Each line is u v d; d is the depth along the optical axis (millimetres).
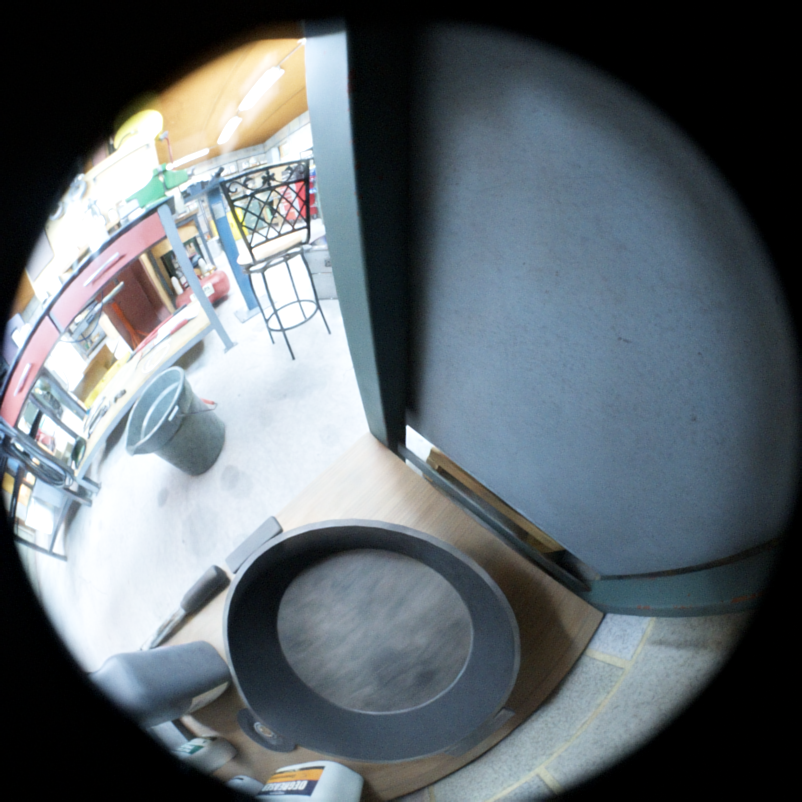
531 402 182
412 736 95
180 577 424
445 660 199
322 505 332
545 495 244
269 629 204
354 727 109
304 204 469
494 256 121
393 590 263
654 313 66
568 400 151
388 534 244
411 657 204
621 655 105
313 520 318
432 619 238
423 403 318
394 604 251
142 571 382
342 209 110
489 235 111
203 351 1048
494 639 180
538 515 283
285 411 792
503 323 153
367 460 374
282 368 915
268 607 220
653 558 134
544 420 182
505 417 219
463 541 302
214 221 664
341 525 231
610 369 109
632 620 142
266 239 481
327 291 1174
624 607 149
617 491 152
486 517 347
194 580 432
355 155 72
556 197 66
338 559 286
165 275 1290
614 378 110
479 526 313
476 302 158
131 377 673
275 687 131
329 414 783
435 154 82
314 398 821
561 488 214
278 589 243
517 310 138
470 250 129
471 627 226
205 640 172
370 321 184
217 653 160
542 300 119
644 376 90
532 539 504
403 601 254
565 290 103
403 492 345
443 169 90
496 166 71
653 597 113
